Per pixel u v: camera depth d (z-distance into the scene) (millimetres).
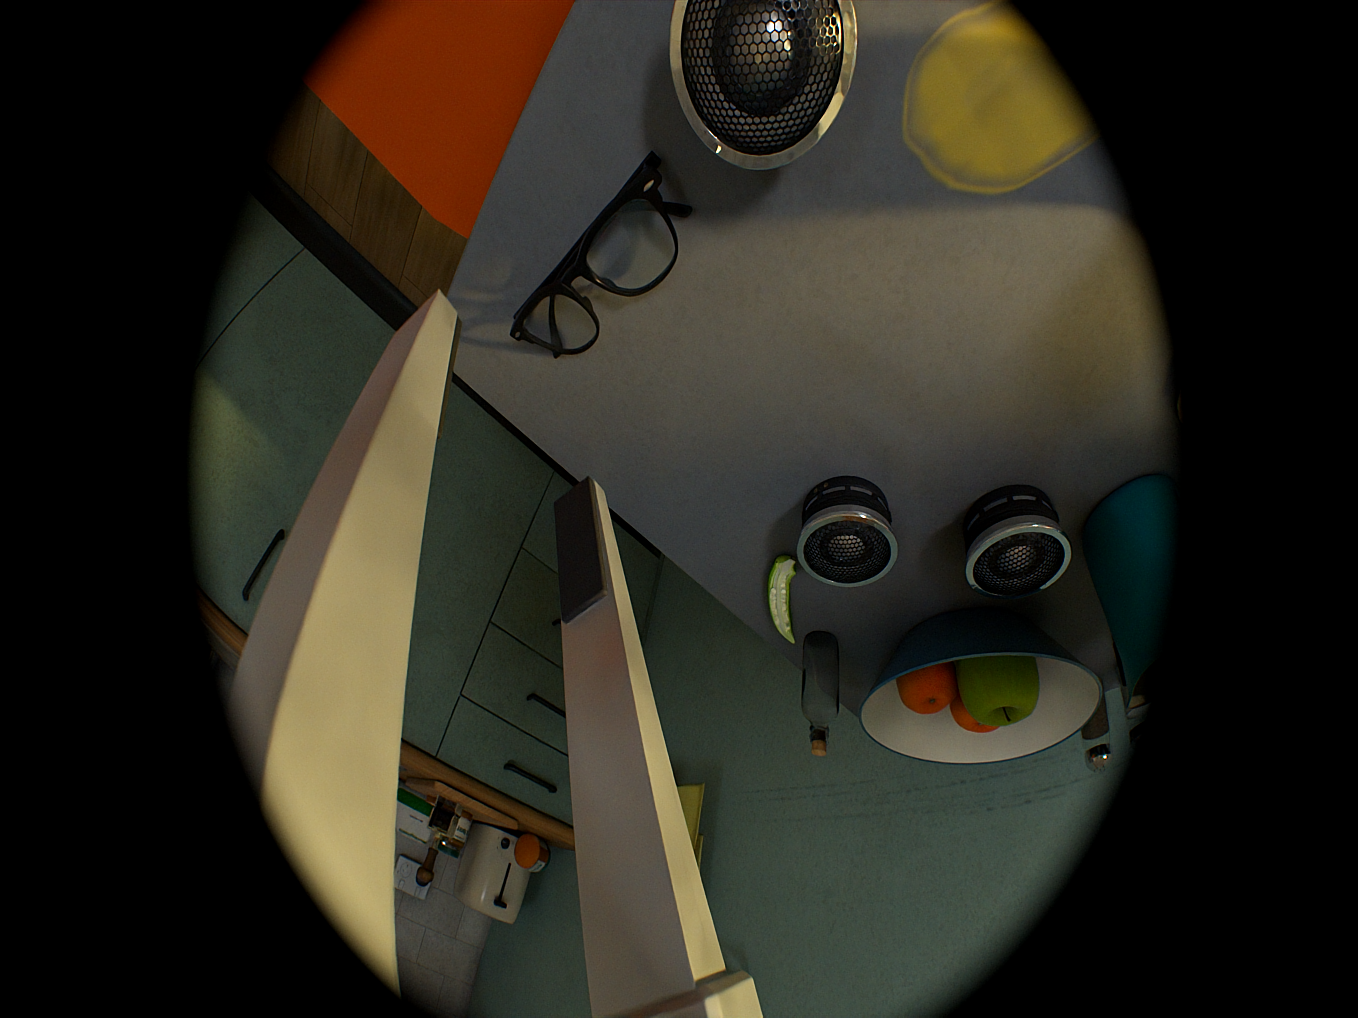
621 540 1470
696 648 1186
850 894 602
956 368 262
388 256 1193
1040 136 177
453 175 536
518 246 276
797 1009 563
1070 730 393
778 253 245
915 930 512
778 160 184
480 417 1262
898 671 381
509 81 465
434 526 1077
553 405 356
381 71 472
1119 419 251
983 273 224
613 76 207
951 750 485
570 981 919
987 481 308
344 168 1041
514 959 1111
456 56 454
